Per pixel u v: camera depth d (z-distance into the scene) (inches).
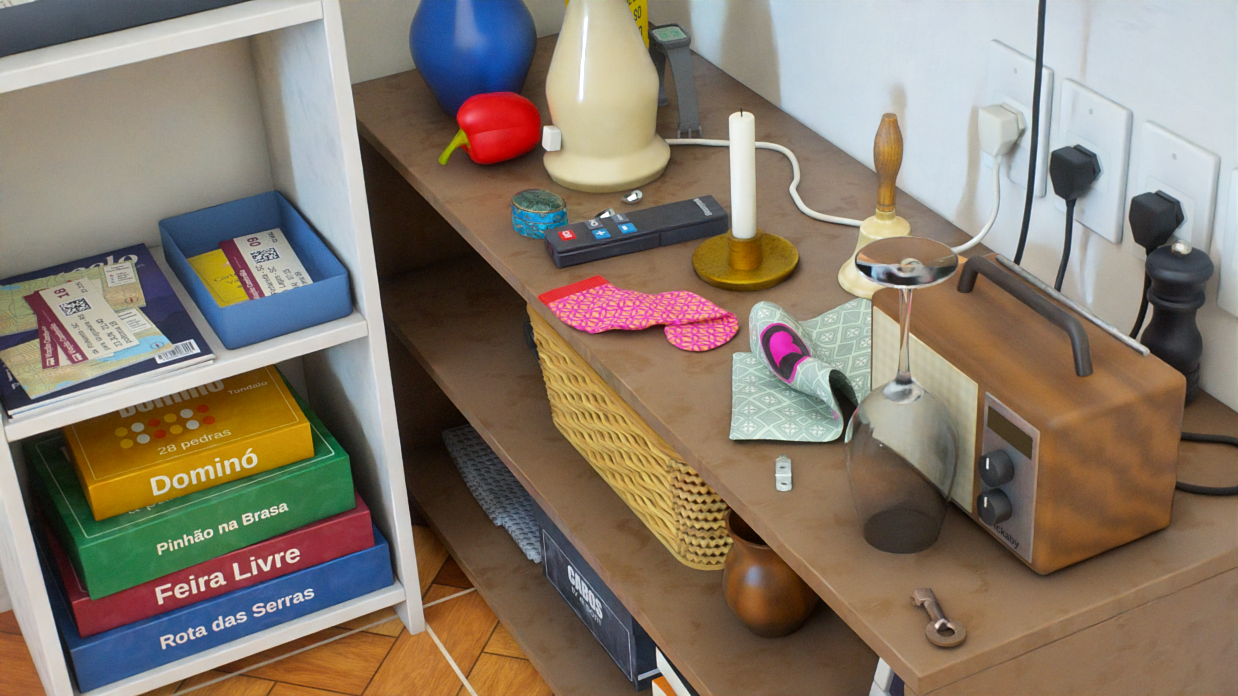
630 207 75.68
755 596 66.57
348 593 86.95
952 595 54.57
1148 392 53.20
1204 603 56.04
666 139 79.69
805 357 61.55
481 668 86.94
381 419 83.10
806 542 57.02
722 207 75.20
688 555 71.55
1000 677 53.36
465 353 85.50
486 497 93.22
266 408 84.55
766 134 80.43
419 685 86.23
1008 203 69.69
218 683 87.19
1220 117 58.54
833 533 57.31
